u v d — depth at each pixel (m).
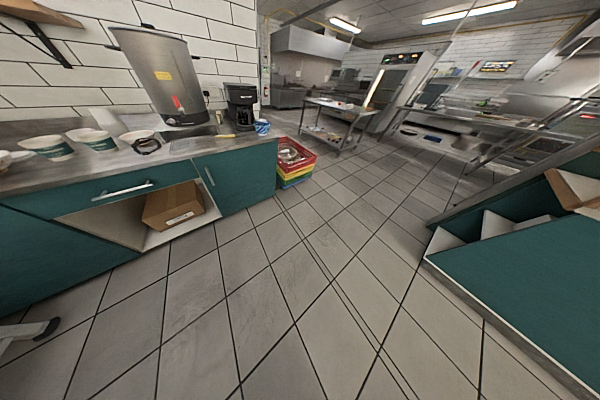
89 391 0.497
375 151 2.430
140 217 0.880
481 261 0.664
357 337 0.642
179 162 0.581
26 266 0.505
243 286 0.770
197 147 0.597
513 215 0.774
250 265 0.857
